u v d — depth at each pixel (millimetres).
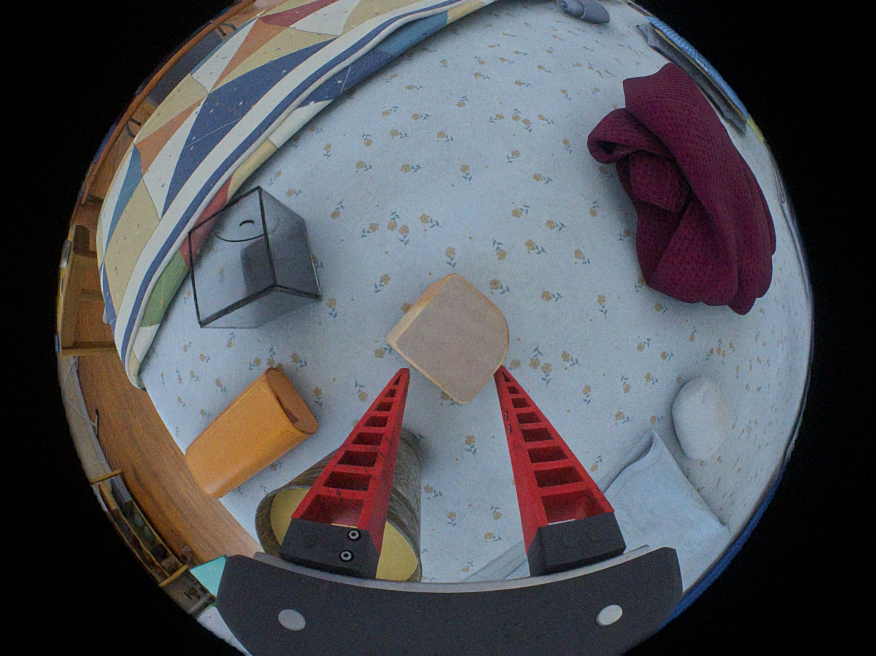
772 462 202
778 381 210
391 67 246
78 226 300
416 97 242
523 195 236
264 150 234
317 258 247
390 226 243
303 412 233
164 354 256
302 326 246
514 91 237
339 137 247
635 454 224
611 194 234
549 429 96
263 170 250
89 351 512
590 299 234
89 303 965
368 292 245
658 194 183
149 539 775
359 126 245
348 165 246
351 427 241
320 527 61
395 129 243
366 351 244
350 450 92
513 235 237
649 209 202
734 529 205
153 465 902
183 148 239
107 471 869
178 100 242
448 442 238
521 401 118
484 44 238
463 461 237
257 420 210
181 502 889
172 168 240
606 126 190
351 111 247
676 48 169
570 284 235
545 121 236
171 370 254
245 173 235
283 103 230
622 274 232
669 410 224
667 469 198
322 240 248
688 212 172
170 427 256
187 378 252
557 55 234
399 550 115
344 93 248
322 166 248
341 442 242
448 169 239
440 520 236
